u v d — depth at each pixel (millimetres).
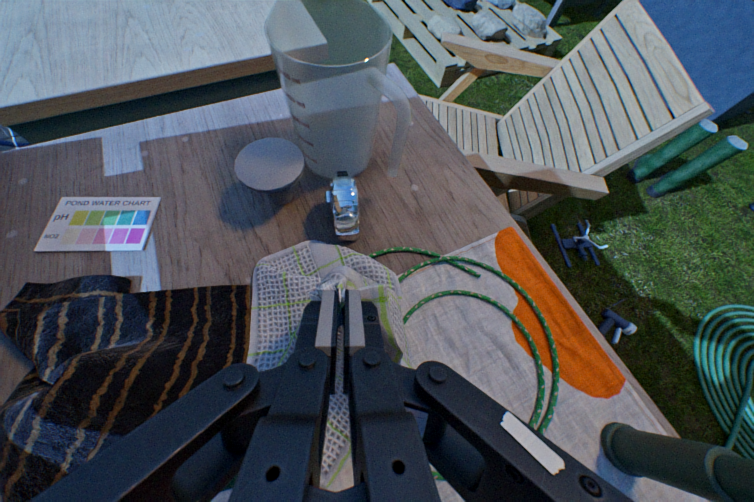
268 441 52
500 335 278
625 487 230
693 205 1504
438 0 2026
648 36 774
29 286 265
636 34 803
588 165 835
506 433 61
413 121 405
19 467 191
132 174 336
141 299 261
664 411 1056
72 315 240
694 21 1547
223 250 300
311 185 344
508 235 329
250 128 380
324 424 80
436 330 276
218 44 456
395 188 350
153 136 363
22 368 242
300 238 312
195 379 224
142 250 294
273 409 63
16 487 190
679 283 1288
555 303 296
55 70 407
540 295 298
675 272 1319
